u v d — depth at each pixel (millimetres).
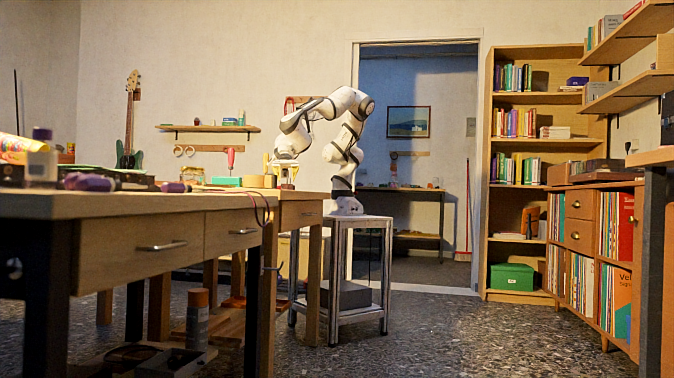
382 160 5741
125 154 4081
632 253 1975
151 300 1556
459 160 5550
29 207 561
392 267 4628
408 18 3697
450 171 5569
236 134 3986
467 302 3176
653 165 1229
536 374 1896
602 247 2179
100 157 4261
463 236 5526
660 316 1241
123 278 723
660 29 2384
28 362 593
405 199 5675
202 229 978
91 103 4290
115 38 4248
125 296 2996
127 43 4221
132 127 4197
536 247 3450
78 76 4323
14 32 4298
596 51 2763
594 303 2211
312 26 3861
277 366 1882
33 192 560
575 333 2513
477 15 3587
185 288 3302
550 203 3082
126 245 728
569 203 2581
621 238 1989
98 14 4289
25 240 611
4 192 569
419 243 5632
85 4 4320
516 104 3496
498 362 2020
